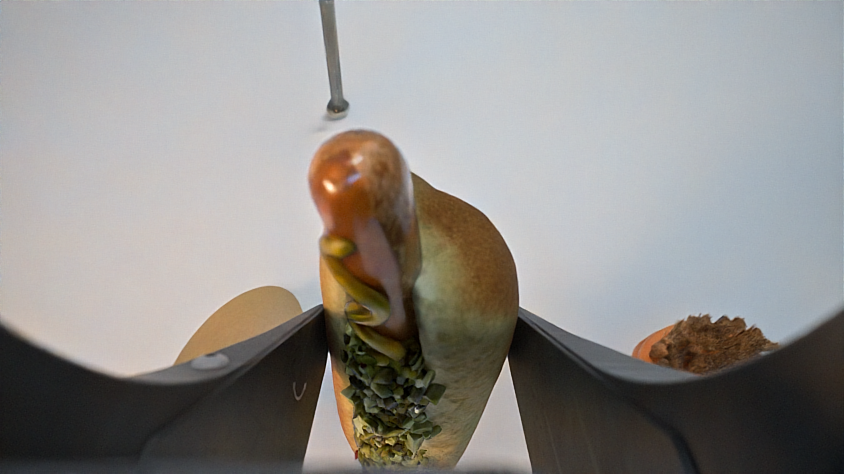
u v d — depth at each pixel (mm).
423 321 97
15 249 316
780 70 475
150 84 391
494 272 101
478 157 388
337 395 157
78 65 393
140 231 330
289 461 108
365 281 89
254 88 399
